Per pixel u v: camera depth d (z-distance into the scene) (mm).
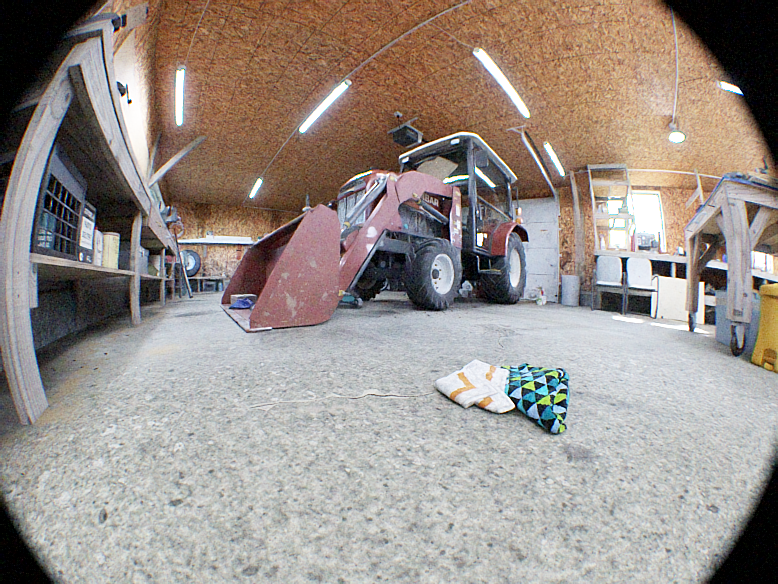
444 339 964
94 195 615
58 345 417
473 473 241
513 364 641
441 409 407
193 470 201
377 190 1674
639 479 145
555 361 647
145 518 108
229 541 128
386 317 1557
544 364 626
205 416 321
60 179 180
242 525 150
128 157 481
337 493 214
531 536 137
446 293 2072
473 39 1186
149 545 84
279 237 1799
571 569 86
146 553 74
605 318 1849
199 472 201
